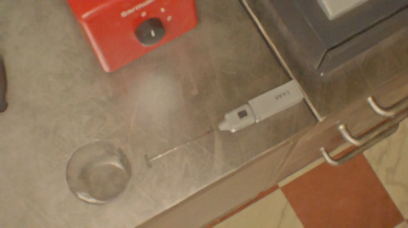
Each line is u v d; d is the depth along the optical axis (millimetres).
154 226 1131
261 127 918
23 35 948
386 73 942
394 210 1811
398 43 954
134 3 822
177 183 896
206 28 955
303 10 868
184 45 948
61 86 929
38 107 921
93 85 930
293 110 925
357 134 1676
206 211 1357
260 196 1816
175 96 928
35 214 882
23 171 897
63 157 903
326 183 1828
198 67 940
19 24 953
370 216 1805
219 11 963
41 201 886
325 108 927
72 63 938
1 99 909
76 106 922
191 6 897
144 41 872
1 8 959
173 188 894
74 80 932
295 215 1803
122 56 910
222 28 956
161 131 914
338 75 940
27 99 923
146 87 931
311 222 1799
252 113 899
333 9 852
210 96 929
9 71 934
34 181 893
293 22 916
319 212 1806
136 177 897
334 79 938
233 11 963
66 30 951
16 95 925
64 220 880
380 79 939
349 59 932
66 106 922
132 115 920
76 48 944
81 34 950
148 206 887
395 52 951
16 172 896
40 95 925
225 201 1381
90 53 943
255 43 950
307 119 922
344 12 863
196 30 954
